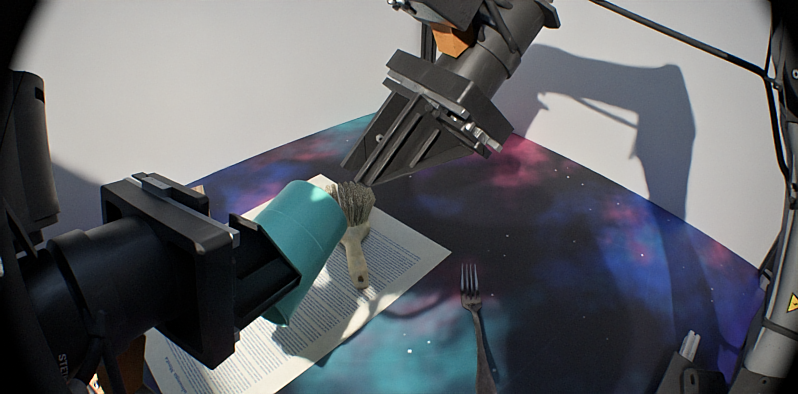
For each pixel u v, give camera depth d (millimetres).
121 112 497
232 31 584
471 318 438
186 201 171
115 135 504
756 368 165
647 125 597
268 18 621
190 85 576
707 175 527
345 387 359
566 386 354
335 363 383
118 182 169
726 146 476
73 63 388
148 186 171
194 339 167
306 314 435
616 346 391
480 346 379
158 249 144
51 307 85
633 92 594
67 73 386
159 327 168
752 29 350
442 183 673
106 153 503
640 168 641
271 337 403
